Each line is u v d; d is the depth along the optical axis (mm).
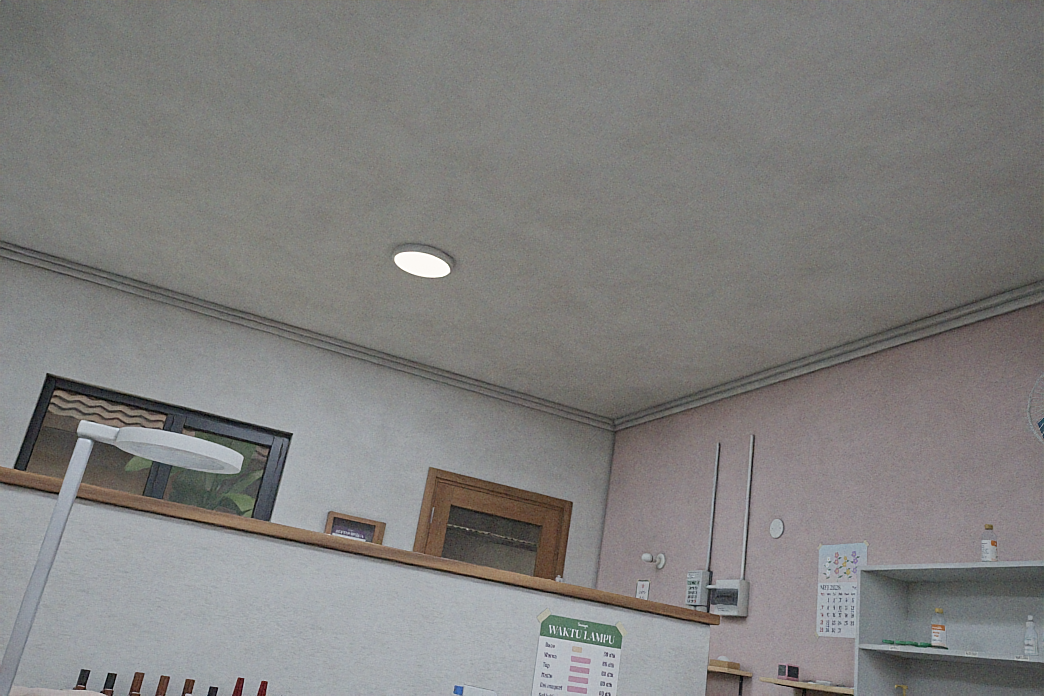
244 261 4568
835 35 2369
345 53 2782
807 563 4226
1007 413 3467
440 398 5816
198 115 3275
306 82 2965
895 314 3939
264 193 3795
